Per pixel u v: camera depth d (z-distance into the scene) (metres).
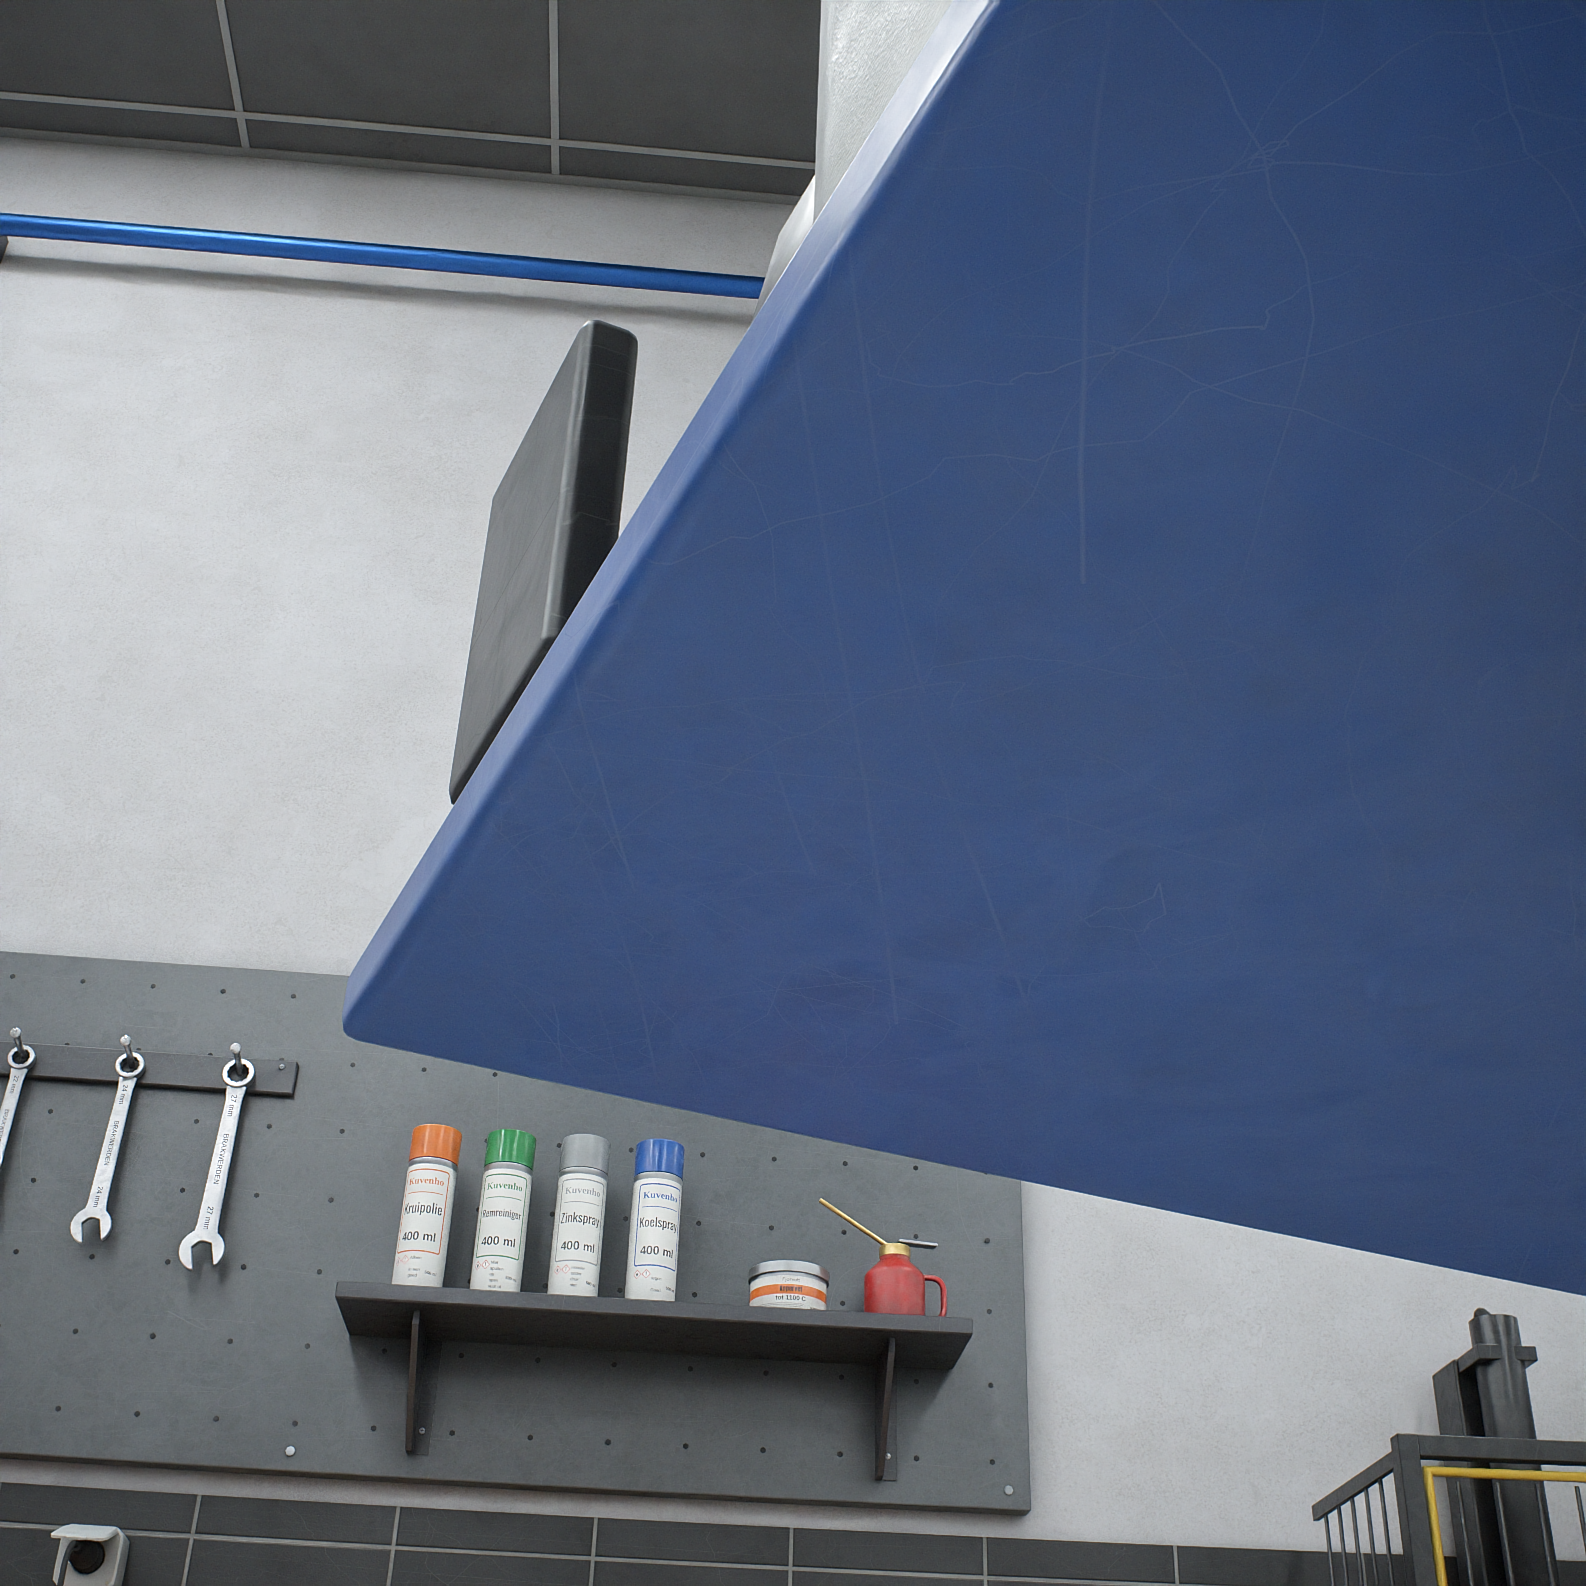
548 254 3.656
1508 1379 2.453
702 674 0.199
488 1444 2.454
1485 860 0.226
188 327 3.473
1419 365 0.159
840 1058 0.277
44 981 2.736
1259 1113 0.290
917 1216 2.671
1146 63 0.135
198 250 3.492
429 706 3.083
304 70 3.557
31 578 3.145
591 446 0.233
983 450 0.169
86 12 3.459
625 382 0.241
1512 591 0.183
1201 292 0.153
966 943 0.247
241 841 2.921
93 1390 2.442
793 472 0.172
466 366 3.482
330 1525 2.404
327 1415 2.454
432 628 3.165
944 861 0.229
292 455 3.334
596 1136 2.576
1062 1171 0.312
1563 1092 0.280
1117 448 0.169
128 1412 2.432
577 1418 2.482
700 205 3.767
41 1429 2.411
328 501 3.287
